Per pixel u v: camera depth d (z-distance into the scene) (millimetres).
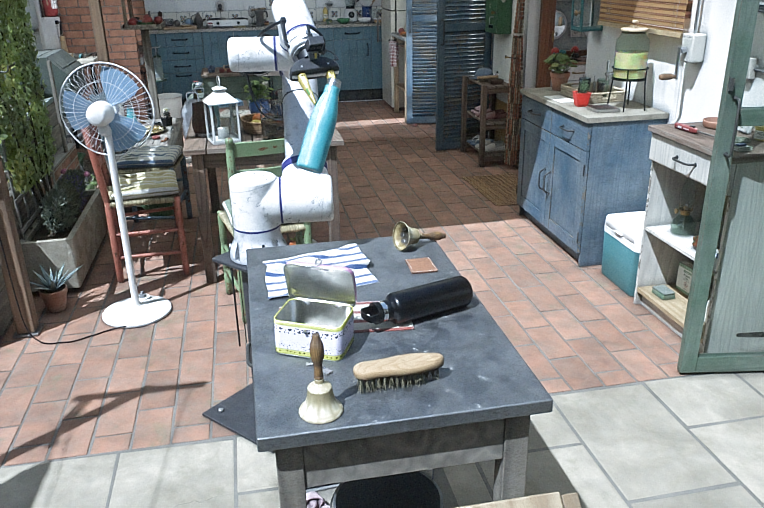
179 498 2264
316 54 1907
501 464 1406
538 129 4218
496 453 1385
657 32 3563
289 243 4008
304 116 2470
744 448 2443
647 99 3838
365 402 1320
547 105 4028
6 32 3522
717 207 2601
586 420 2608
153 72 5752
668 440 2493
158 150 4405
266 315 1652
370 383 1379
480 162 5778
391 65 7403
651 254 3373
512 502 978
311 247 2041
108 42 6666
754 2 2331
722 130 2492
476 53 6099
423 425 1282
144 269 3969
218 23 8049
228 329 3301
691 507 2188
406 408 1300
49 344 3201
